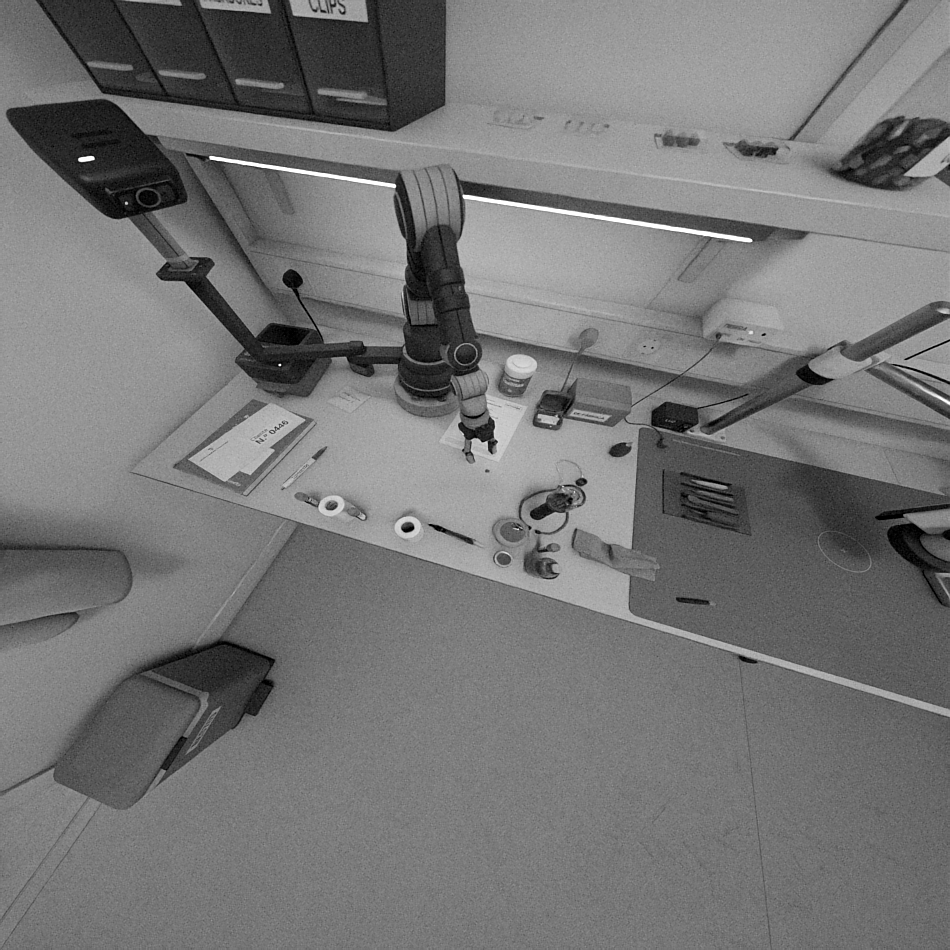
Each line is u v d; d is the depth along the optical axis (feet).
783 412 2.064
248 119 0.882
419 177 0.718
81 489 1.688
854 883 2.583
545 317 1.741
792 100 0.929
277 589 3.637
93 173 0.790
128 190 0.840
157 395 1.878
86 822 2.605
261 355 1.704
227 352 2.216
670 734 3.057
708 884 2.551
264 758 2.859
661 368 1.847
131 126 0.818
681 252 1.374
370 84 1.040
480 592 3.700
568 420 2.111
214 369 2.169
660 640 3.497
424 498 1.757
